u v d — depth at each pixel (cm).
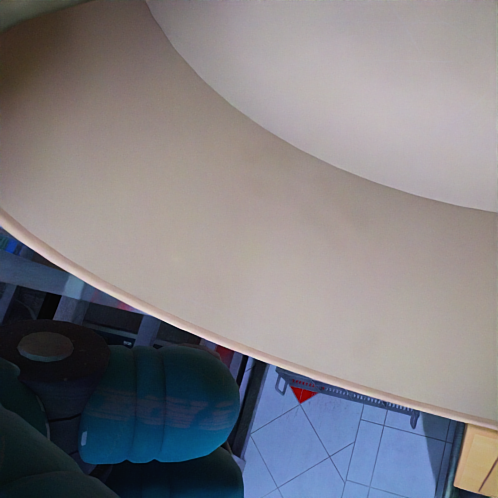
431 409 21.0
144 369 9.0
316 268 21.5
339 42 16.3
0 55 12.2
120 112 17.4
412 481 256.0
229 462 10.5
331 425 268.7
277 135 21.0
